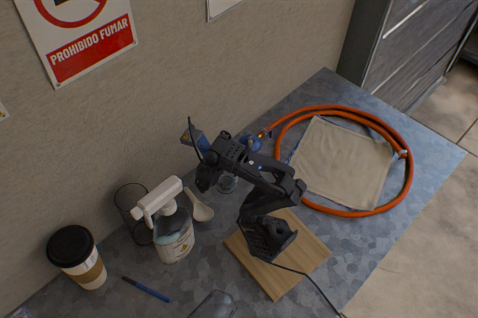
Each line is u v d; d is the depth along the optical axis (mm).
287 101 1191
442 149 1103
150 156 875
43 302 840
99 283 849
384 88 1722
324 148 1091
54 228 779
